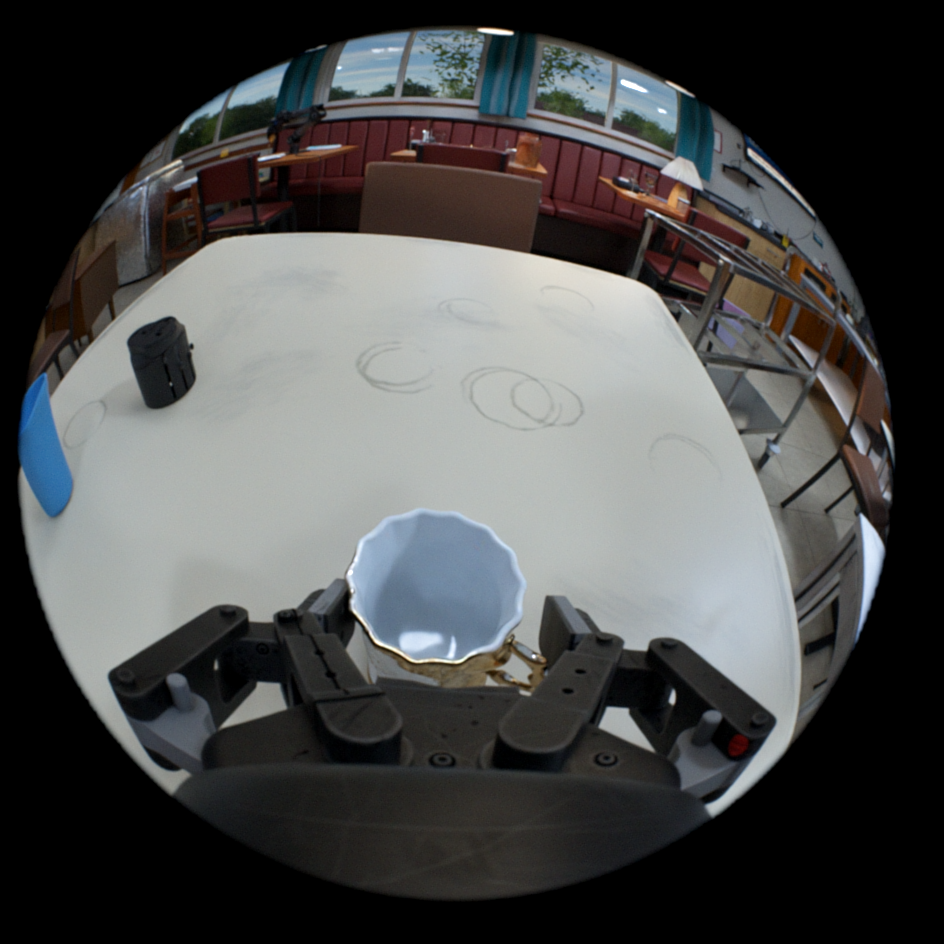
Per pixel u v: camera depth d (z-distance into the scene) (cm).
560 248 254.2
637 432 32.5
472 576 17.4
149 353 24.6
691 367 42.1
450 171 72.5
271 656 9.7
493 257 55.9
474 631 18.5
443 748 5.9
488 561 15.9
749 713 5.6
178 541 21.1
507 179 72.3
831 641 83.9
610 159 227.2
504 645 12.9
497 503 26.1
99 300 136.5
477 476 27.4
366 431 29.0
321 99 210.5
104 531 20.1
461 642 18.6
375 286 45.1
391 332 38.2
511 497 26.5
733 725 5.4
